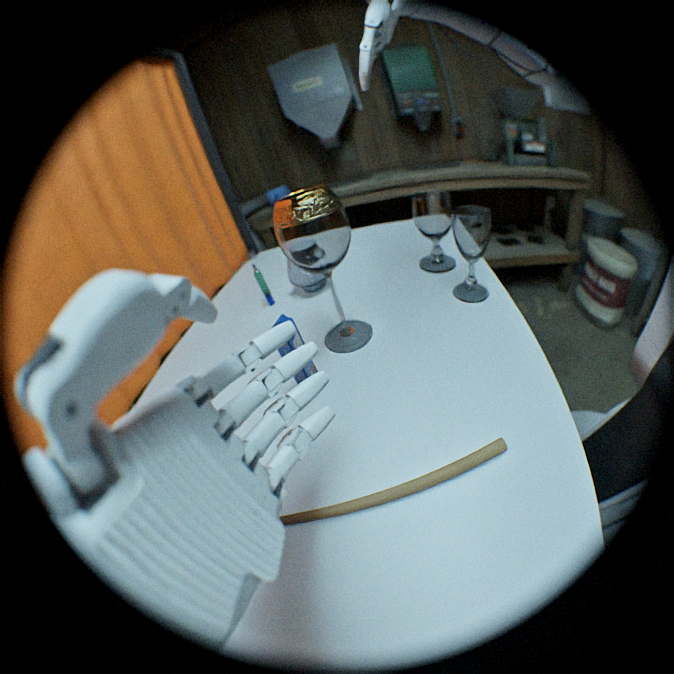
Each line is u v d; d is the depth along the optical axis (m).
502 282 1.545
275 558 0.064
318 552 0.175
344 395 0.316
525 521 0.139
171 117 0.485
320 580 0.152
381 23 0.133
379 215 1.738
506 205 1.472
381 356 0.350
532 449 0.186
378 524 0.185
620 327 0.892
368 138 1.358
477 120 1.112
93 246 0.345
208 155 0.657
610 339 0.880
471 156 1.302
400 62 0.813
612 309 0.854
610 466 0.167
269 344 0.145
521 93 0.676
